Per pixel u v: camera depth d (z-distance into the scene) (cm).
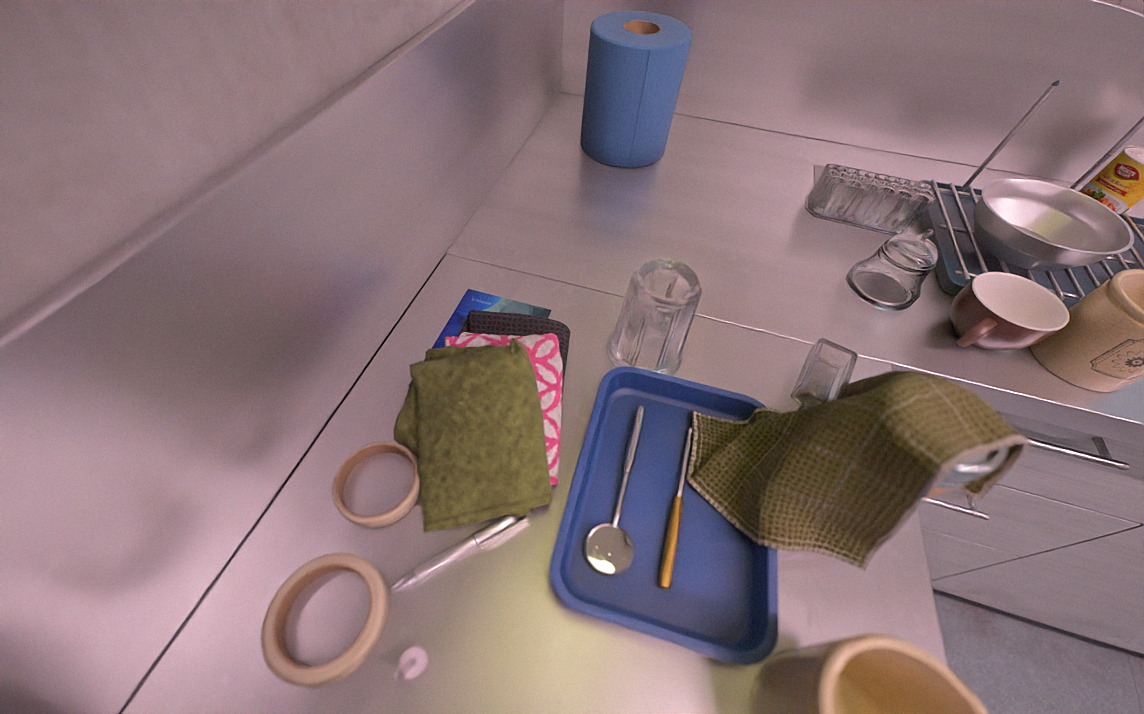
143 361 29.7
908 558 45.1
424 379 48.1
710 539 44.9
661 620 40.4
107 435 28.9
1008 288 62.3
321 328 45.7
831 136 94.4
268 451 43.1
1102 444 64.5
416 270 61.4
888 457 34.1
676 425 52.4
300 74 37.0
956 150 90.3
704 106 97.0
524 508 43.3
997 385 58.6
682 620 40.5
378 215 49.8
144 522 33.0
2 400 23.6
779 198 81.8
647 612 40.8
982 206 68.3
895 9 77.4
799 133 95.7
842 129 92.9
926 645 40.7
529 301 63.5
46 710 30.0
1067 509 79.3
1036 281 70.5
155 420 31.6
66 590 29.2
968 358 61.1
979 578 107.6
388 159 48.8
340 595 40.8
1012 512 84.4
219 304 33.9
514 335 56.8
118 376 28.5
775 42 85.2
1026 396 57.9
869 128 91.4
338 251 45.1
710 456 49.8
